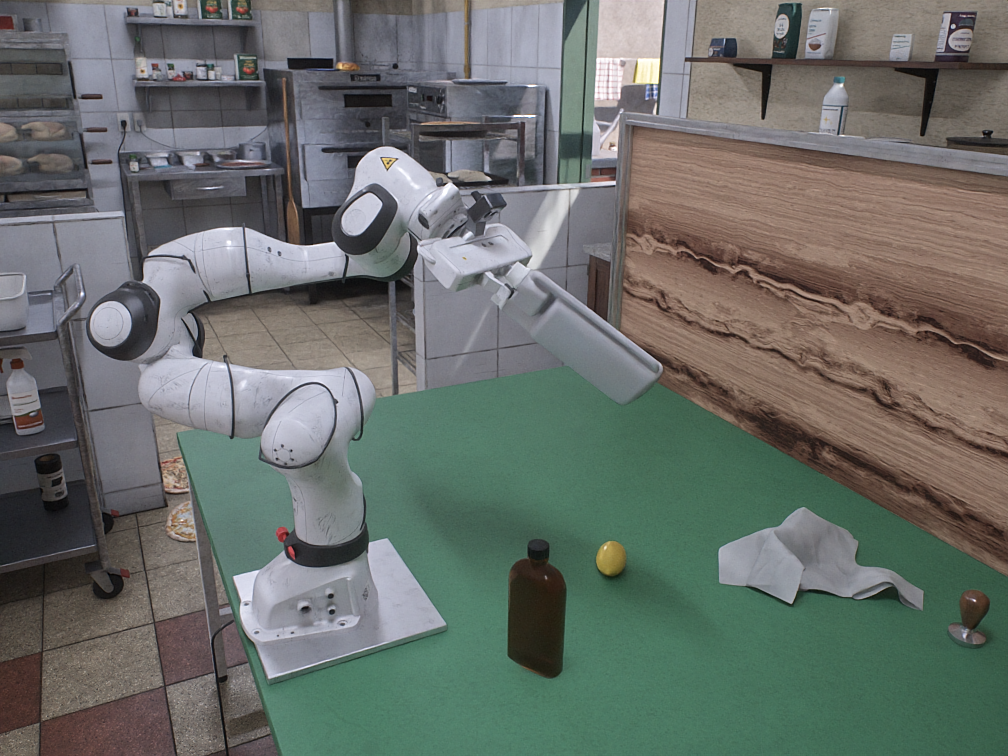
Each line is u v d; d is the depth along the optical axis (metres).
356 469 1.870
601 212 3.603
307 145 5.257
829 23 2.746
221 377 1.270
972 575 1.521
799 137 1.761
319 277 1.373
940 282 1.552
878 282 1.674
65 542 2.550
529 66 4.789
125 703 2.200
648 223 2.323
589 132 4.669
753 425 2.065
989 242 1.456
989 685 1.253
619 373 1.180
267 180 6.153
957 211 1.500
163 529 2.999
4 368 2.743
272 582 1.317
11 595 2.624
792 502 1.762
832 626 1.379
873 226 1.665
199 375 1.273
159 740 2.084
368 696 1.212
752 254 1.979
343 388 1.281
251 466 1.876
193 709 2.184
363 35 6.127
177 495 3.229
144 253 5.390
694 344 2.223
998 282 1.452
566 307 1.157
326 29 5.997
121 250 2.788
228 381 1.265
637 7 7.070
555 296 1.165
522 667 1.275
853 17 2.810
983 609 1.312
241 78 5.682
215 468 1.864
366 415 1.320
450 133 3.365
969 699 1.225
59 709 2.176
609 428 2.097
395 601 1.401
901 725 1.175
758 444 2.024
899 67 2.440
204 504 1.716
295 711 1.183
